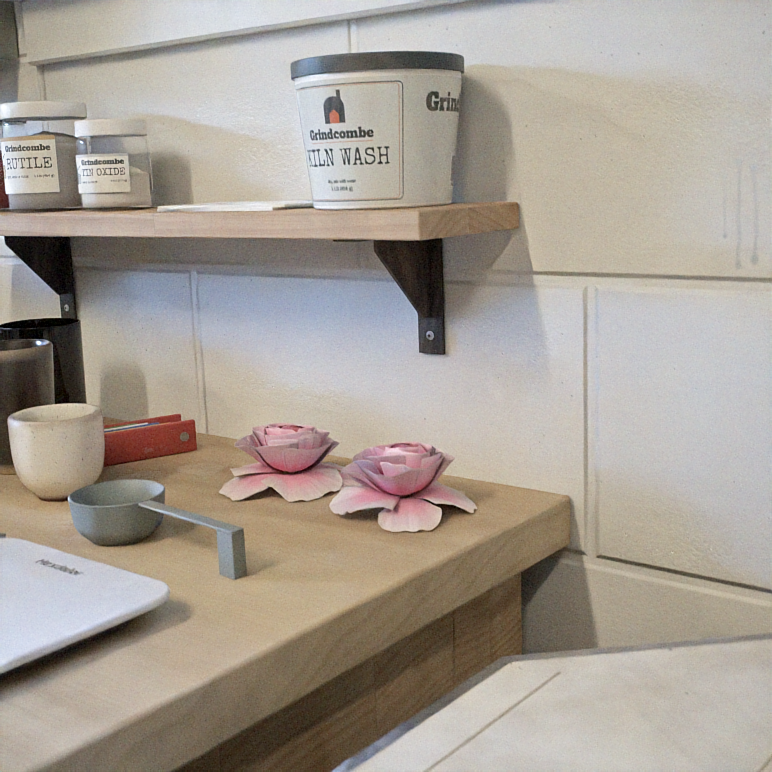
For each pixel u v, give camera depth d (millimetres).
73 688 526
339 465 905
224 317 998
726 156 689
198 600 629
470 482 842
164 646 569
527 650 853
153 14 966
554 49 749
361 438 921
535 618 843
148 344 1072
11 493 861
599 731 498
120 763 492
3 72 1139
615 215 743
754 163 679
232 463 925
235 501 817
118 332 1097
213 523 668
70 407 868
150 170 958
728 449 723
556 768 469
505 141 786
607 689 538
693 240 712
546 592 832
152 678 533
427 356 863
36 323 1044
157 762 509
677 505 752
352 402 920
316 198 763
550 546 783
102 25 1010
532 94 766
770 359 695
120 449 933
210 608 616
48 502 833
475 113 797
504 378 822
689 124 700
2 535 710
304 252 924
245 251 967
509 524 741
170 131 999
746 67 672
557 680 549
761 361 699
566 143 756
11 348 945
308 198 911
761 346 697
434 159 740
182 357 1044
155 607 586
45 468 812
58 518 792
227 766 589
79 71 1064
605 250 752
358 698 674
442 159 746
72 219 913
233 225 798
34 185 980
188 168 993
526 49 762
